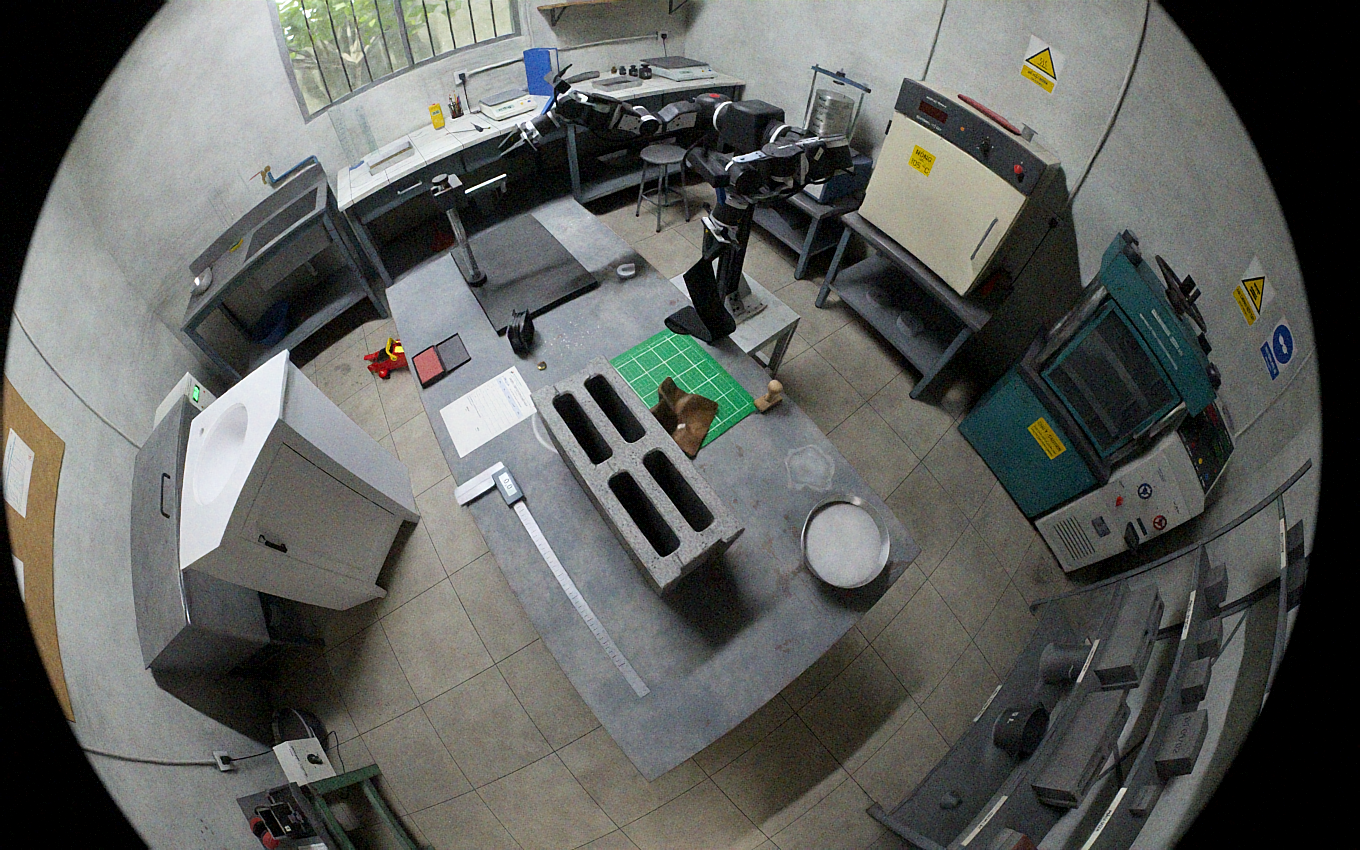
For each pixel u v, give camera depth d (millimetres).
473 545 1523
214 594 737
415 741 1124
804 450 858
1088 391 1081
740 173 630
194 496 645
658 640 681
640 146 2676
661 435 655
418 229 2206
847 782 1093
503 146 785
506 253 1117
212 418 764
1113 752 452
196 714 545
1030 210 1070
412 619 1363
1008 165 852
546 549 745
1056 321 1358
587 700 626
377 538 1310
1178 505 679
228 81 582
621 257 1130
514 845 950
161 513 632
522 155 2340
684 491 665
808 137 748
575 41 1786
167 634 487
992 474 1697
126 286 720
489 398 902
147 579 543
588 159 2566
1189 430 628
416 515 1532
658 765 571
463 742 1152
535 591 715
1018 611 1364
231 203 1153
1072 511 1280
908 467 1713
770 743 1197
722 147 932
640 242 2368
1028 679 1081
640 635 685
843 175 1704
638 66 2175
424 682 1249
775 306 1496
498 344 977
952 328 1880
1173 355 590
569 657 661
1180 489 666
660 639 682
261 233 1400
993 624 1351
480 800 1038
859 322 2115
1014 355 1690
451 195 781
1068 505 1298
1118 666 586
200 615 619
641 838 1007
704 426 872
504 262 1097
